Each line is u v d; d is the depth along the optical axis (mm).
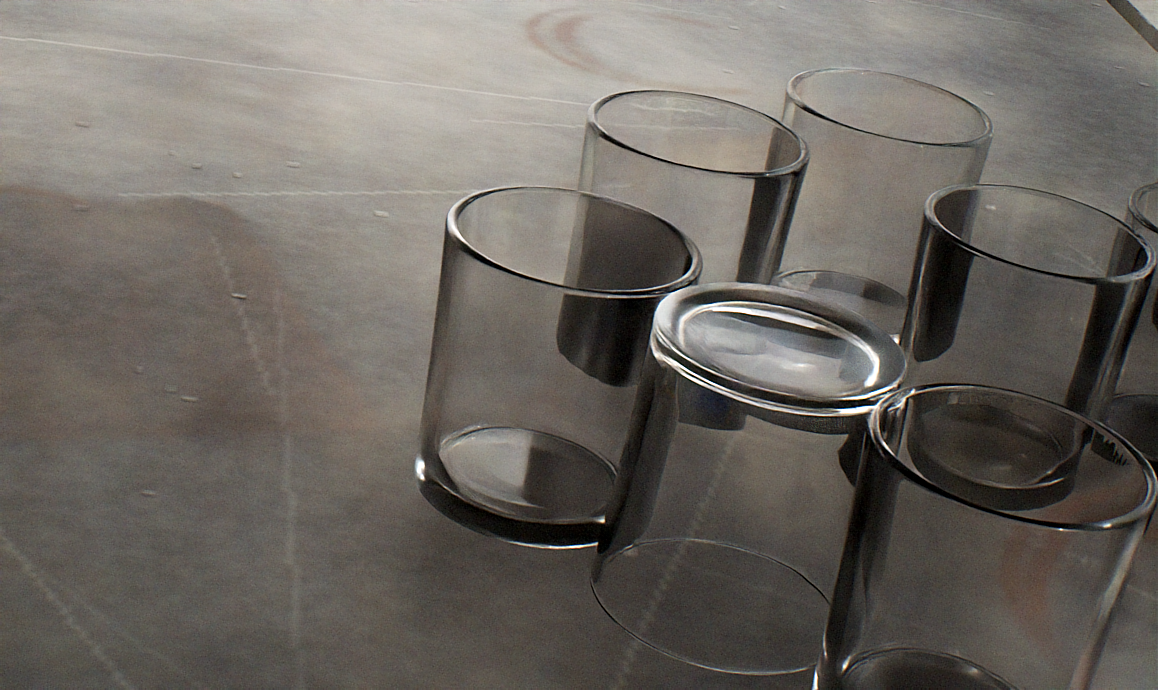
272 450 542
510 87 804
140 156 703
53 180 677
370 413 566
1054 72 902
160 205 670
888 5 961
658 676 471
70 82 755
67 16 816
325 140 735
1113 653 498
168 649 460
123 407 553
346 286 634
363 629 475
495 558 508
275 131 737
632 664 474
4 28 796
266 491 524
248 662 459
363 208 687
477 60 827
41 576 479
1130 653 498
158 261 634
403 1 881
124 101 745
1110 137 835
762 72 855
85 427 541
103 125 723
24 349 575
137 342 586
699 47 874
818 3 950
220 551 497
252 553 498
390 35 841
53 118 723
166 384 567
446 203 698
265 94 767
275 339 598
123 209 664
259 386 572
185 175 694
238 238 655
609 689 465
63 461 525
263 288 626
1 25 799
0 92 739
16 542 490
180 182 688
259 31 827
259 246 652
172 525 505
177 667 454
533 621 486
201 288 621
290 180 700
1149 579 531
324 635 472
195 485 523
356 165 718
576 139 764
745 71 854
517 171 730
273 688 452
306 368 584
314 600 484
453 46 838
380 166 720
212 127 733
